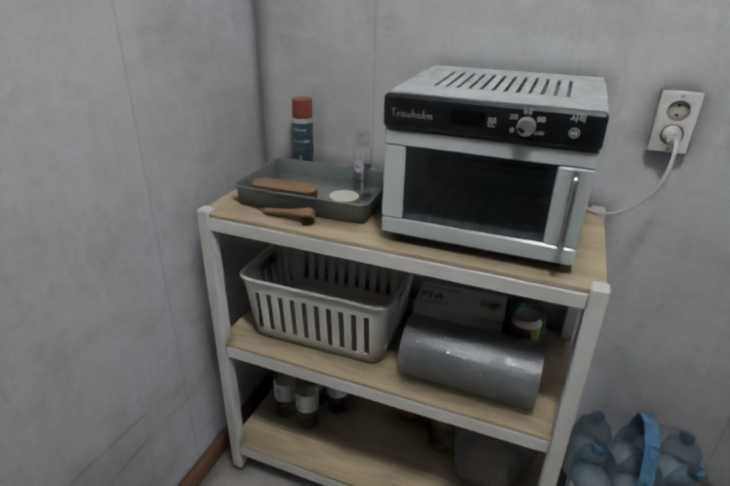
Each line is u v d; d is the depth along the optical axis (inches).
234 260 53.53
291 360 46.24
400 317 49.47
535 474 51.55
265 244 58.98
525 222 38.19
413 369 45.40
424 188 43.59
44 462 35.73
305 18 47.43
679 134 38.05
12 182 29.94
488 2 41.21
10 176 29.77
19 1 28.43
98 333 38.14
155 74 38.68
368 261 38.06
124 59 35.77
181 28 40.31
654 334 47.74
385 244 37.65
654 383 49.82
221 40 45.09
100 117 34.80
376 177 46.73
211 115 45.70
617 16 38.38
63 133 32.43
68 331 35.58
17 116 29.50
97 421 39.68
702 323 45.65
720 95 38.06
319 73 49.21
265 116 53.49
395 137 34.29
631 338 48.75
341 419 57.58
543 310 50.97
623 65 39.56
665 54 38.26
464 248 37.26
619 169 42.83
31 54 29.60
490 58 42.93
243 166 51.88
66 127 32.55
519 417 40.61
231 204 43.77
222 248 51.09
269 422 57.06
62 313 34.85
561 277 33.84
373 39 45.91
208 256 44.03
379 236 38.79
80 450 38.61
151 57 38.01
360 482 50.47
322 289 56.32
